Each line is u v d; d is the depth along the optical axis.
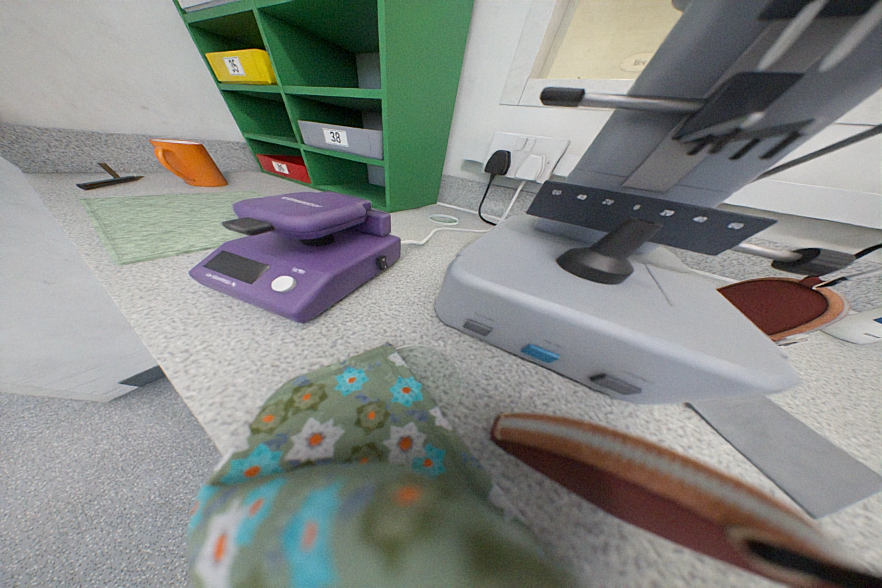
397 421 0.117
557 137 0.369
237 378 0.129
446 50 0.315
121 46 0.386
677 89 0.124
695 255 0.363
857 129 0.232
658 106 0.123
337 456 0.103
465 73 0.377
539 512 0.096
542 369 0.162
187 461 0.631
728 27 0.105
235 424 0.110
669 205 0.139
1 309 0.461
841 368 0.206
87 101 0.393
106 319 0.598
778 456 0.129
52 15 0.333
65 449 0.621
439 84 0.343
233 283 0.162
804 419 0.153
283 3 0.283
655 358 0.101
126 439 0.655
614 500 0.065
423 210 0.499
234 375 0.131
